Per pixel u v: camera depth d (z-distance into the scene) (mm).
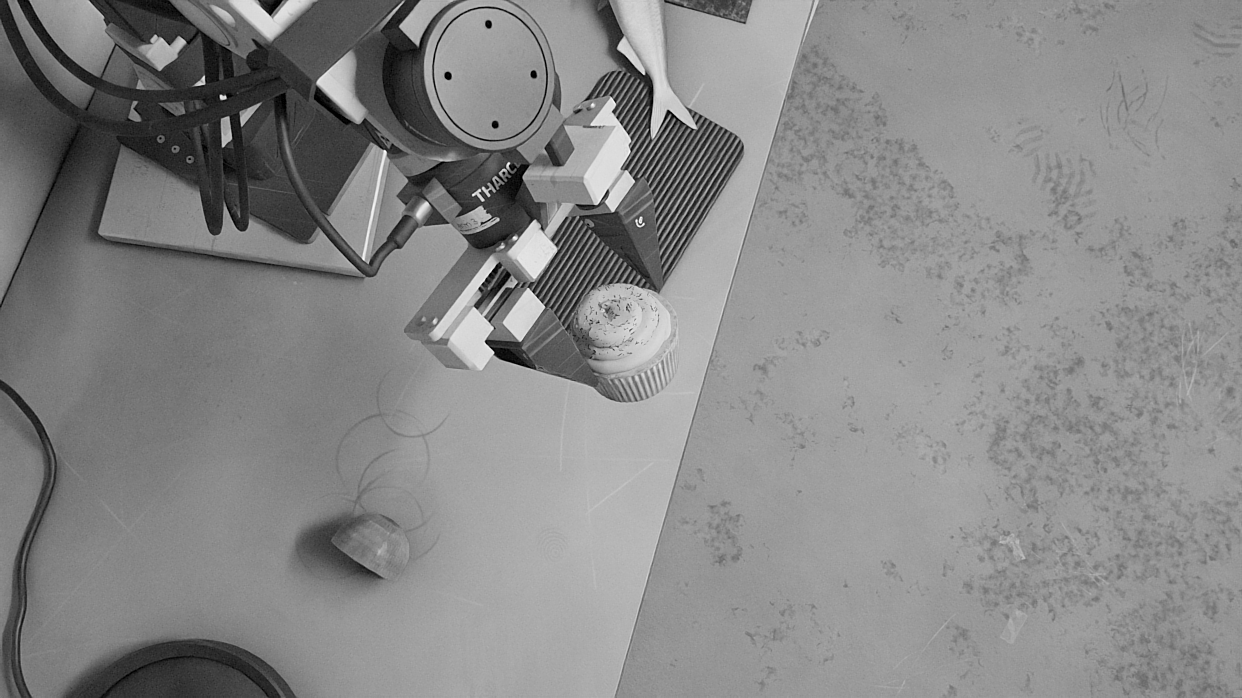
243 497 737
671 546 1618
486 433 748
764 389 1674
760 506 1633
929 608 1601
